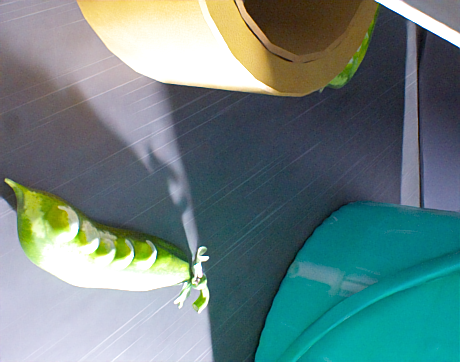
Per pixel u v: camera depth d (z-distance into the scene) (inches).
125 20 5.72
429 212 10.78
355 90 11.19
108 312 7.25
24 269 6.18
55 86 6.05
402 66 12.66
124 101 6.81
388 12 11.64
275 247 10.02
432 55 12.83
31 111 5.89
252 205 9.24
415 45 12.98
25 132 5.88
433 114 13.39
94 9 5.91
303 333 9.32
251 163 9.00
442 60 12.67
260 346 10.09
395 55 12.28
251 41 5.47
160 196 7.58
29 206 5.67
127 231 6.89
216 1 5.00
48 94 6.00
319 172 10.71
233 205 8.85
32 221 5.70
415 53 13.06
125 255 6.63
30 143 5.95
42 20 5.79
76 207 6.56
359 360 8.84
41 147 6.06
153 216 7.55
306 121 10.02
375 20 10.42
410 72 13.05
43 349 6.58
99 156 6.67
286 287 10.22
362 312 9.17
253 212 9.30
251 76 5.59
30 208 5.68
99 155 6.67
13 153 5.82
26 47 5.71
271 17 7.63
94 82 6.42
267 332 10.05
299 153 10.04
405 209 11.14
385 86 12.19
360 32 7.08
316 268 10.15
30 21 5.69
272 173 9.51
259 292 9.90
